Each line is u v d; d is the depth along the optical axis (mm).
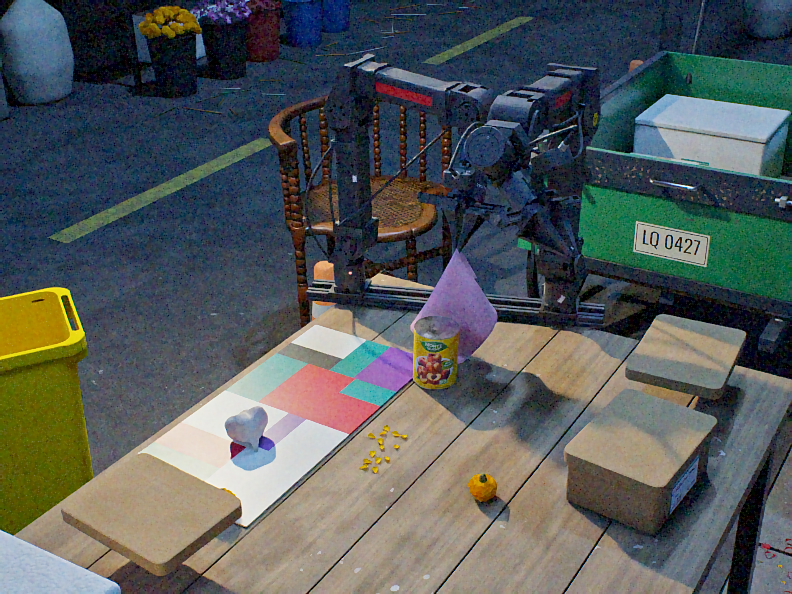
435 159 4951
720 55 6442
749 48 6569
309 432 1645
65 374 2263
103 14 7378
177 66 5861
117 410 3119
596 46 6717
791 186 2503
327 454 1594
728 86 3512
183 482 1401
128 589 1351
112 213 4472
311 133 5340
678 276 2773
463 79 6133
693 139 3258
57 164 5036
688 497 1483
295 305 3680
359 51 6771
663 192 2689
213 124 5515
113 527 1323
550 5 7812
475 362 1825
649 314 3552
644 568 1358
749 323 3479
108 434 3009
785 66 3386
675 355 1655
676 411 1517
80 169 4965
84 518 1340
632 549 1391
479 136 1490
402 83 1758
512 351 1855
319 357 1848
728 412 1668
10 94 6035
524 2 7928
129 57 6750
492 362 1824
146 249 4136
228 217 4400
